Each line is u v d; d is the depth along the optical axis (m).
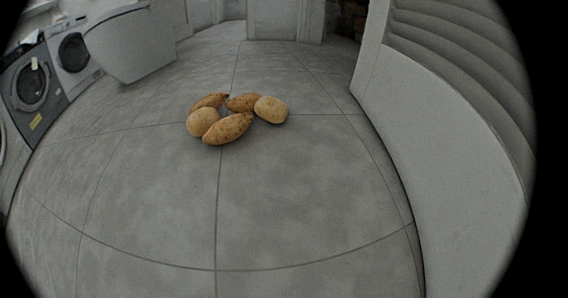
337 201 0.235
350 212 0.219
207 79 0.568
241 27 2.366
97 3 0.477
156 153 0.303
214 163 0.289
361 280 0.139
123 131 0.359
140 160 0.287
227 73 0.604
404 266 0.133
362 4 1.747
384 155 0.302
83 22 0.494
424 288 0.085
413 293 0.090
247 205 0.234
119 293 0.095
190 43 1.343
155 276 0.138
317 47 1.078
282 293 0.141
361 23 1.682
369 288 0.126
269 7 0.988
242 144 0.324
